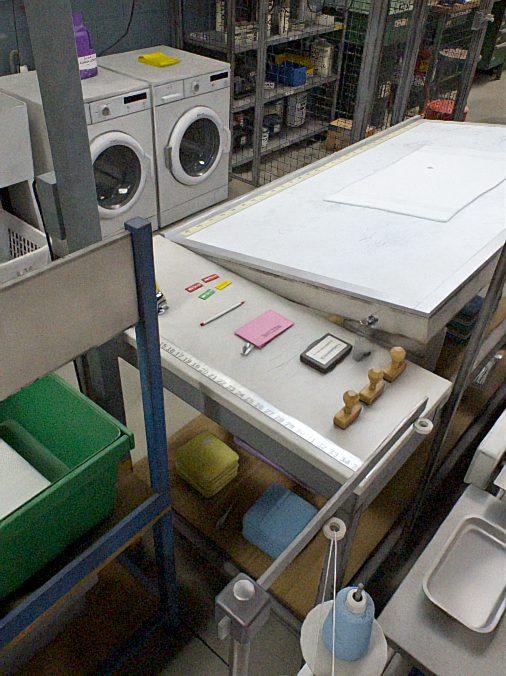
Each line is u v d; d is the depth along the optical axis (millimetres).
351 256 1469
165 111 3155
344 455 1063
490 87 6398
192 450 1792
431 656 1024
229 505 1761
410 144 2301
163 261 1564
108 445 1108
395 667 1428
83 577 1159
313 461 1070
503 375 2293
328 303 1373
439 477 1905
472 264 1371
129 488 1334
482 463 1318
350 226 1638
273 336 1320
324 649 729
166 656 1624
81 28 2867
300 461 1125
